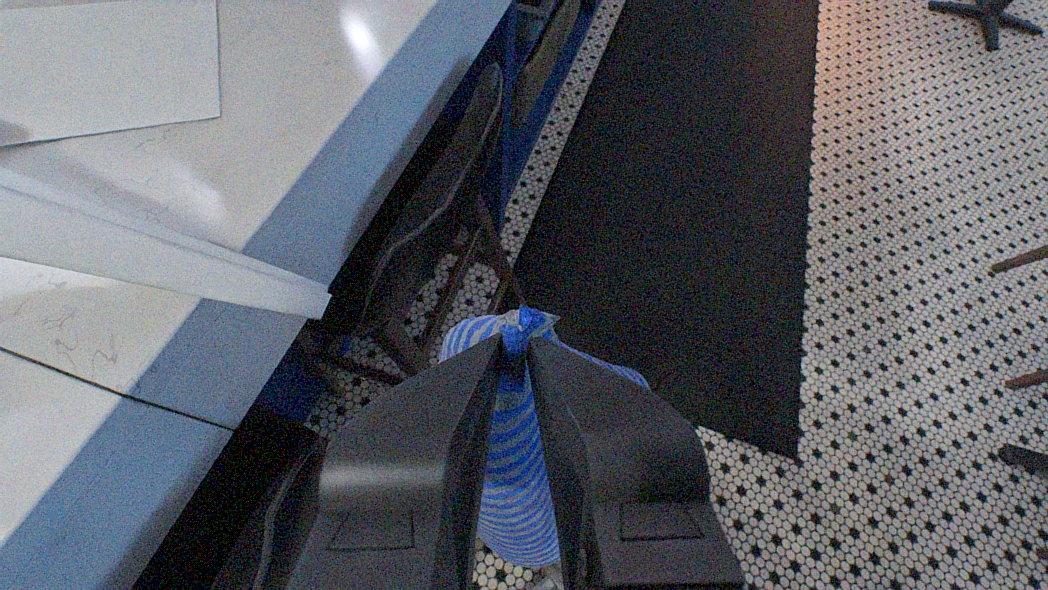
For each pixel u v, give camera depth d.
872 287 1.442
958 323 1.404
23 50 0.358
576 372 0.102
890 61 2.024
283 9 0.413
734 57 1.942
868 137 1.776
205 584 0.410
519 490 0.225
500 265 1.002
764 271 1.431
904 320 1.394
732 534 1.074
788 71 1.925
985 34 2.138
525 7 0.995
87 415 0.242
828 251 1.496
